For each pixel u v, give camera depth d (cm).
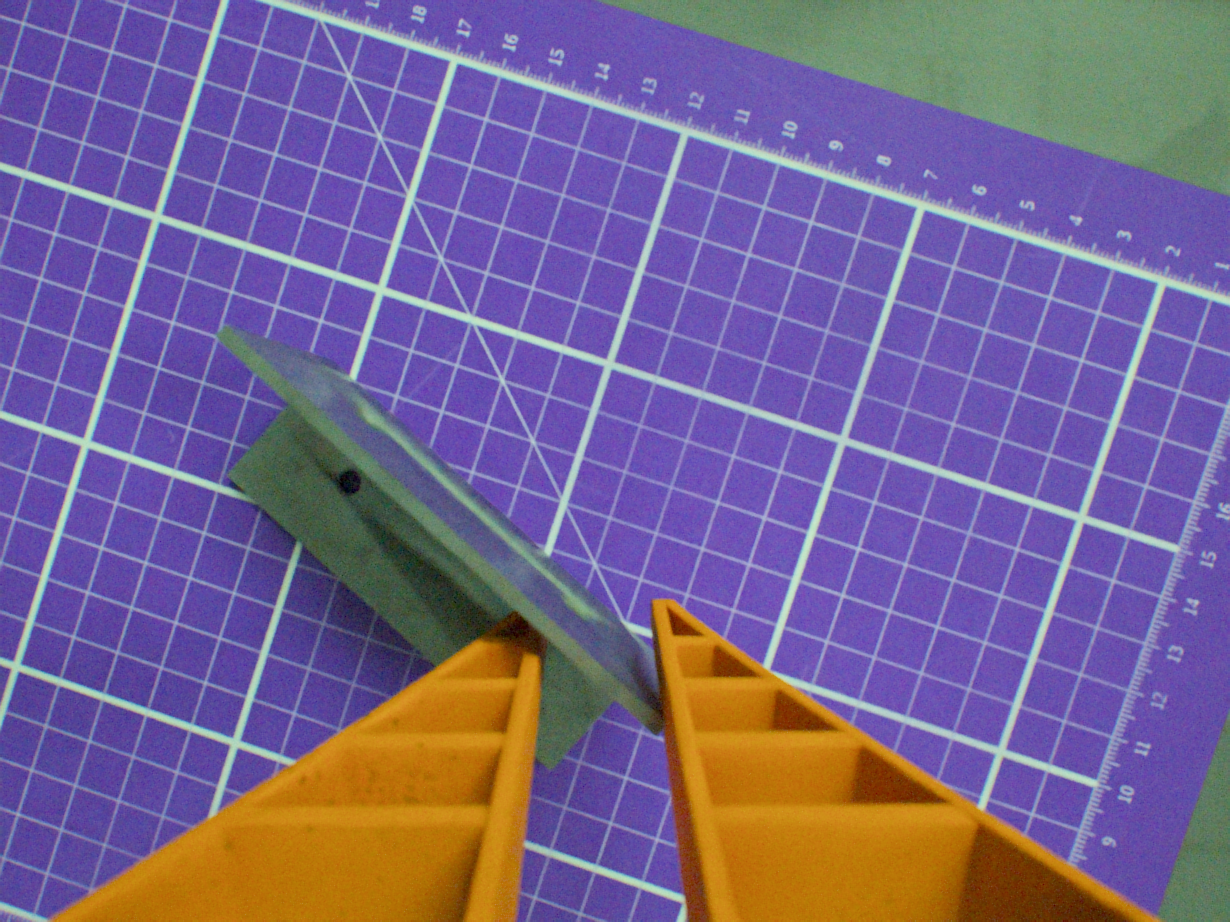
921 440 14.3
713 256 14.4
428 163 14.6
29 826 15.1
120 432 14.9
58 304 14.9
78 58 14.9
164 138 14.8
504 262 14.6
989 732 14.3
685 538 14.5
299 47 14.7
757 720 10.3
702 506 14.5
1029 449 14.2
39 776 15.0
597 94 14.5
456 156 14.6
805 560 14.4
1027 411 14.2
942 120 14.2
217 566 14.9
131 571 14.9
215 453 14.8
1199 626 14.2
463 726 10.4
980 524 14.3
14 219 14.9
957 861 7.6
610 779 14.6
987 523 14.3
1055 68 14.5
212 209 14.8
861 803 9.0
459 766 8.9
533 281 14.6
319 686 14.8
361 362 14.7
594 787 14.6
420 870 7.7
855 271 14.3
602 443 14.5
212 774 14.9
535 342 14.6
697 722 10.3
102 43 14.8
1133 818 14.2
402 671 14.7
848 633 14.4
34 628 15.0
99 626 15.0
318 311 14.7
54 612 15.0
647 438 14.5
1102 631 14.2
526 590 10.9
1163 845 14.2
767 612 14.5
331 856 7.6
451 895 7.8
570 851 14.7
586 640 11.1
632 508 14.5
